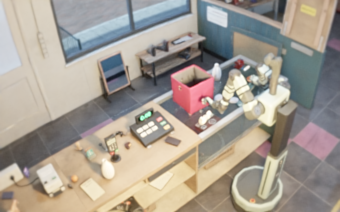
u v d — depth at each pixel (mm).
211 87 2637
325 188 2986
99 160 2303
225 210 2934
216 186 3178
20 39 3316
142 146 2395
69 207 1968
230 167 3216
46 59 3704
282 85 2266
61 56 3837
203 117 2503
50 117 4175
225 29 4706
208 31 5063
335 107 4023
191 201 3054
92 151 2301
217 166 3242
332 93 4284
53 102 4095
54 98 4075
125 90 4659
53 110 4156
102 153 2360
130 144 2405
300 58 3762
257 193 2754
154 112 2576
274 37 3979
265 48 4125
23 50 3416
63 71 3971
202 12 4943
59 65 3883
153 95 4507
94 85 4444
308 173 3179
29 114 3917
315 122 3816
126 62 4633
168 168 2387
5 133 3762
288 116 2065
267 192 2632
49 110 4094
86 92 4406
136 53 4626
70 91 4206
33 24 3338
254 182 2881
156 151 2344
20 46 3361
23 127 3931
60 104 4192
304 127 3761
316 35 3371
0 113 3582
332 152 3375
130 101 4433
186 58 4830
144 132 2416
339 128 3683
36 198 2028
